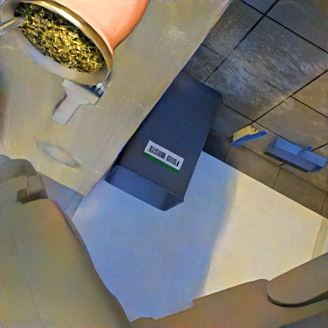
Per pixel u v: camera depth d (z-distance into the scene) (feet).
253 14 4.922
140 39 1.507
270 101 6.195
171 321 0.407
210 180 7.399
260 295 0.414
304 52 5.111
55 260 0.386
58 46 1.020
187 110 6.250
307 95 5.758
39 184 0.597
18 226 0.437
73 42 0.988
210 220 7.224
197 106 6.317
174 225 7.031
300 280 0.421
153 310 6.619
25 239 0.414
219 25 5.289
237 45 5.473
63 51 1.039
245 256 7.242
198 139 6.174
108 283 6.531
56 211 0.466
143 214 6.933
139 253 6.766
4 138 3.274
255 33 5.161
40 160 3.403
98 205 6.769
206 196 7.308
